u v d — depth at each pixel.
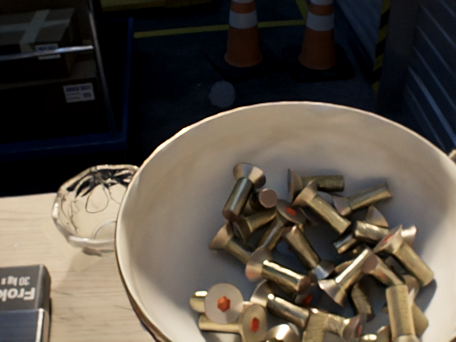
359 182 0.505
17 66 1.720
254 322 0.410
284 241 0.477
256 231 0.493
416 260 0.425
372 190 0.479
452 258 0.421
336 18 2.636
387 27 1.907
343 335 0.418
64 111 1.825
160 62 2.449
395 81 2.061
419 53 1.916
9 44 1.665
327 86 2.280
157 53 2.507
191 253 0.479
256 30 2.301
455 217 0.429
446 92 1.737
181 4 2.743
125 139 1.809
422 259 0.452
